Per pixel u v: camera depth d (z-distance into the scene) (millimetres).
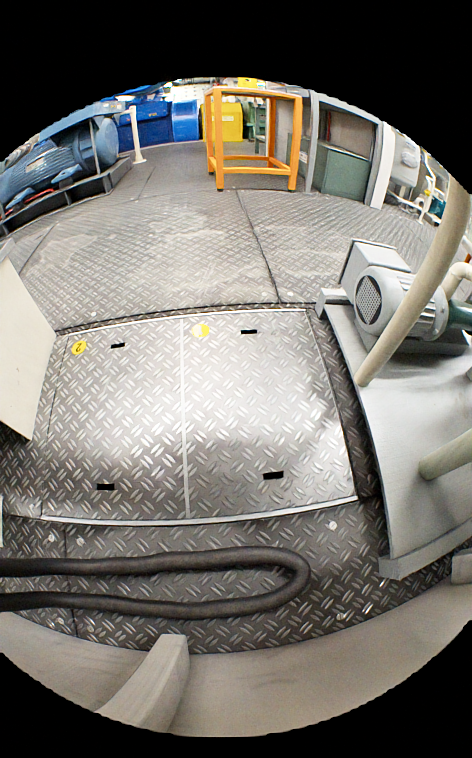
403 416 434
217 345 575
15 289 412
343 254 748
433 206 967
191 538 410
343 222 875
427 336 415
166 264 714
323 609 343
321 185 1008
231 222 831
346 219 895
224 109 1558
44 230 986
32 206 1041
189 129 1824
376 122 390
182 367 558
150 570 361
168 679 160
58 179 890
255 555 367
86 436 490
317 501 431
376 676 126
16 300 422
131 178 1254
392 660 147
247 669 250
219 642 325
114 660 257
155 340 586
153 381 540
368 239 820
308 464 460
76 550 394
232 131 1906
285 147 1231
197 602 349
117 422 502
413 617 244
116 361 565
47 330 565
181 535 412
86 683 151
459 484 365
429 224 1094
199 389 529
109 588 366
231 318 609
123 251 768
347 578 365
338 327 525
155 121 1658
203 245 756
